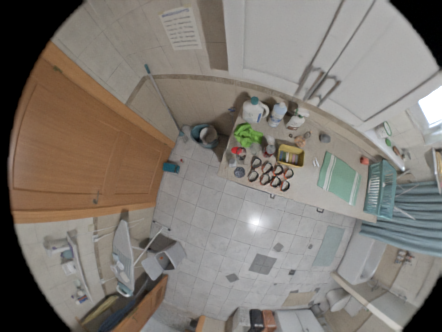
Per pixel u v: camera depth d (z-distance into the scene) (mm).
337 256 1567
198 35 415
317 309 1249
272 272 1587
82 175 525
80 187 512
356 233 1487
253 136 891
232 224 1699
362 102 253
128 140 965
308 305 1429
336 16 70
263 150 850
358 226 1507
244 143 885
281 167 871
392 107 168
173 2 182
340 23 80
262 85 725
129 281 788
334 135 883
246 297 1526
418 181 486
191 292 1545
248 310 1431
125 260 826
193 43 473
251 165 855
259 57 286
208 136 1689
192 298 1525
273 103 871
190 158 1821
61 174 318
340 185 846
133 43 400
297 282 1539
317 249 1610
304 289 1506
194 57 589
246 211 1718
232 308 1489
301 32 159
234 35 220
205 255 1644
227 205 1733
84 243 491
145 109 1031
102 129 633
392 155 470
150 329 979
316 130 908
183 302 1504
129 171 1099
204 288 1560
